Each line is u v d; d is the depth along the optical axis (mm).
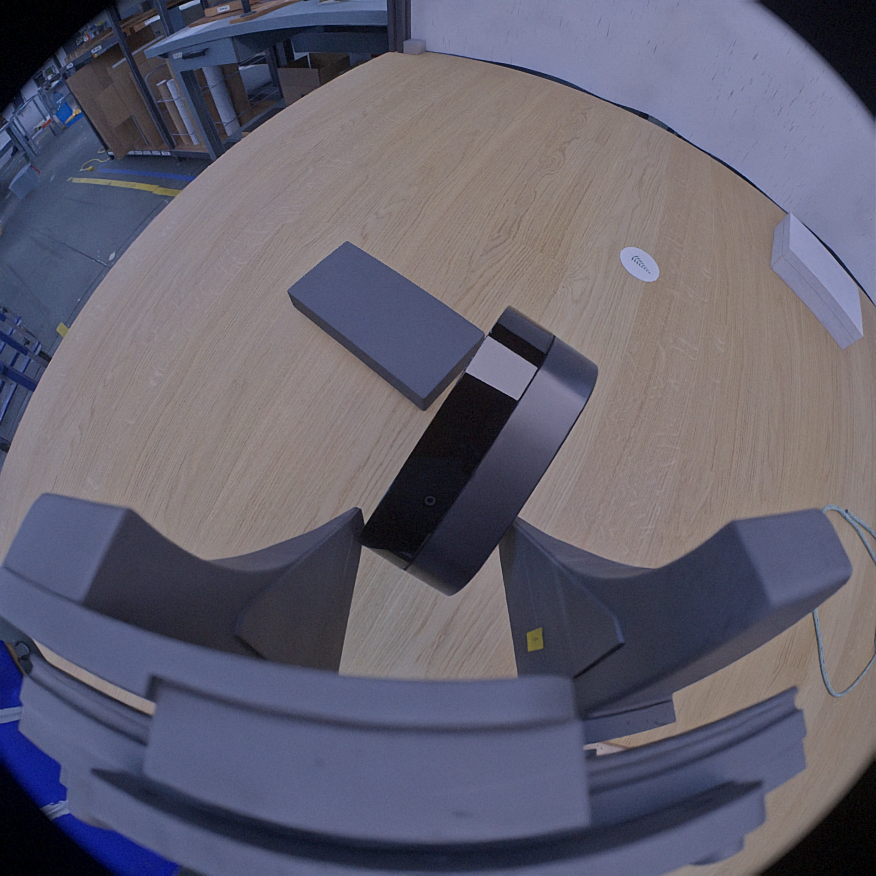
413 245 299
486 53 419
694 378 275
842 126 175
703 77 285
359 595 228
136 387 261
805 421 270
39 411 253
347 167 330
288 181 325
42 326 1264
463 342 250
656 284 299
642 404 267
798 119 231
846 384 288
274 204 315
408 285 262
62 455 242
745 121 300
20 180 1541
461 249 299
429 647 220
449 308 257
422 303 258
